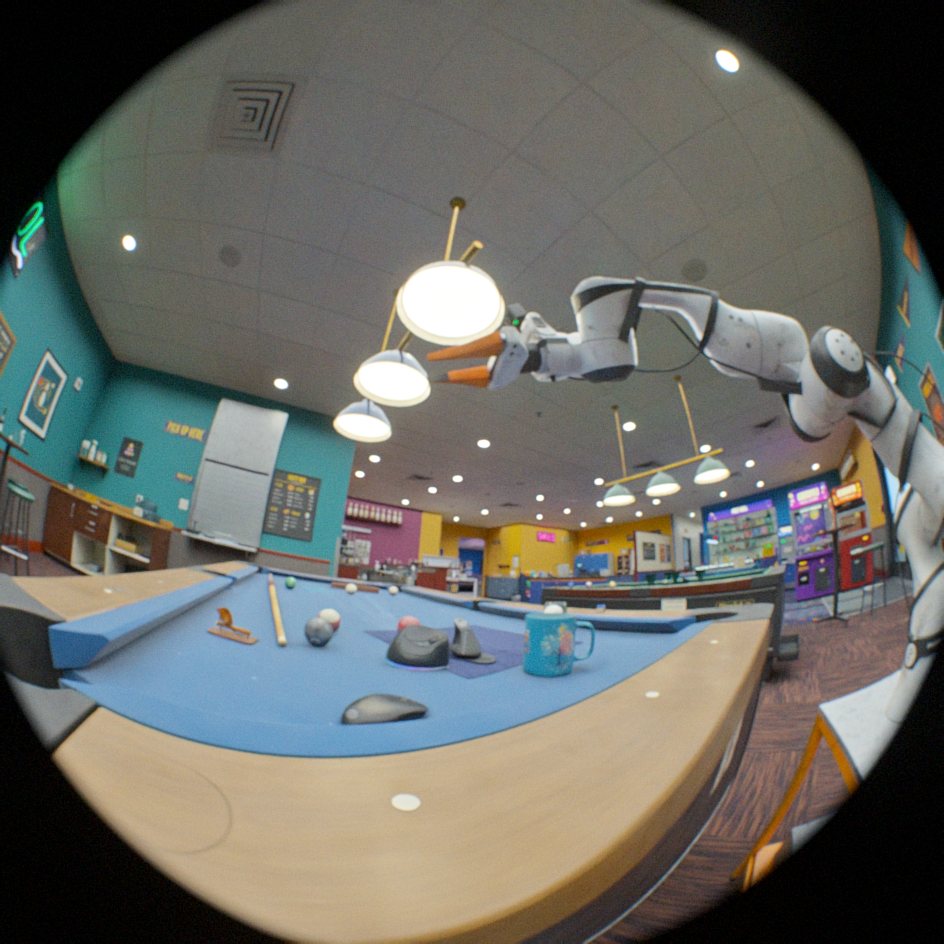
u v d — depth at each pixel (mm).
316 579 1849
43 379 823
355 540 8646
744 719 268
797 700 635
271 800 62
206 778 53
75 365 1378
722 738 122
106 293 1289
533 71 569
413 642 461
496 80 650
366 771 111
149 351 2362
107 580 237
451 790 103
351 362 3006
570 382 3153
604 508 8703
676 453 4629
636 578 7369
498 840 63
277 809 57
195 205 1030
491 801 93
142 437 2514
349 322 2452
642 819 58
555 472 5900
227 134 636
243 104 487
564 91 657
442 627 853
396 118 871
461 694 341
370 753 133
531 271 1904
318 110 724
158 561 2177
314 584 1718
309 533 3578
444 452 5269
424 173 1231
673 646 363
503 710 218
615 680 270
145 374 2614
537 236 1620
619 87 539
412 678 390
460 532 12231
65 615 80
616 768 109
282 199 1250
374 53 439
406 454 5431
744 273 1385
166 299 1745
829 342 173
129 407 2421
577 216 1427
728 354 329
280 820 51
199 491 2867
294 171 1079
